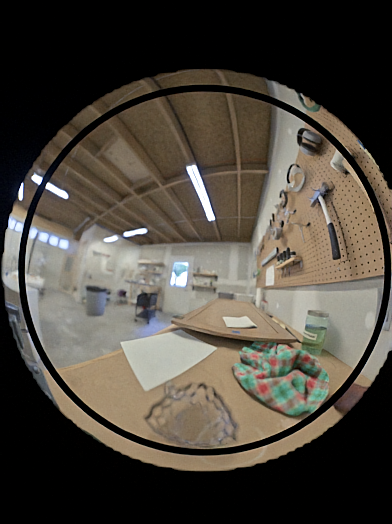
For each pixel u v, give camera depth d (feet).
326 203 0.812
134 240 12.870
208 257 10.816
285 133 1.015
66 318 3.346
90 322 4.407
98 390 0.236
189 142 2.356
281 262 2.327
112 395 0.259
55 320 2.508
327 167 0.533
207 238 11.414
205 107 1.151
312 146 0.518
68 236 7.471
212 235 10.778
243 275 9.481
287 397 0.284
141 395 0.349
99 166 2.733
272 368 0.591
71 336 2.448
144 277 12.932
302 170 1.085
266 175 3.360
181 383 0.535
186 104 1.015
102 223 8.211
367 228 0.293
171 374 0.605
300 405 0.188
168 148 2.767
